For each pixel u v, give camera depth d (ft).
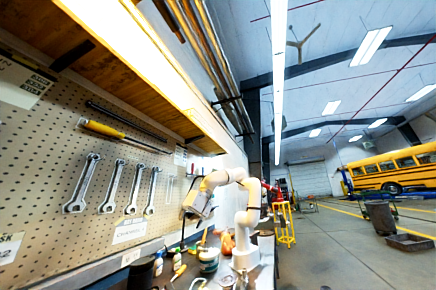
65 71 1.385
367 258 5.648
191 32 3.736
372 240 7.360
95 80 1.620
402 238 6.709
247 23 12.069
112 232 1.612
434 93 23.654
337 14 12.313
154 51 2.869
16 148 0.993
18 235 0.942
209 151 4.940
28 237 0.987
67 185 1.276
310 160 44.173
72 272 1.194
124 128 1.992
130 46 2.269
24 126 1.047
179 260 1.907
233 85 5.991
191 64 5.457
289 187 44.238
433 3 11.712
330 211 18.107
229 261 2.049
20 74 1.046
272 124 22.079
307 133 43.114
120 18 2.107
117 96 1.940
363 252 6.212
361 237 8.022
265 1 10.639
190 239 3.133
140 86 1.826
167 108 2.383
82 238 1.320
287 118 31.756
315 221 13.759
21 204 0.981
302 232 10.704
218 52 4.408
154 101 2.163
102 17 1.821
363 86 23.398
